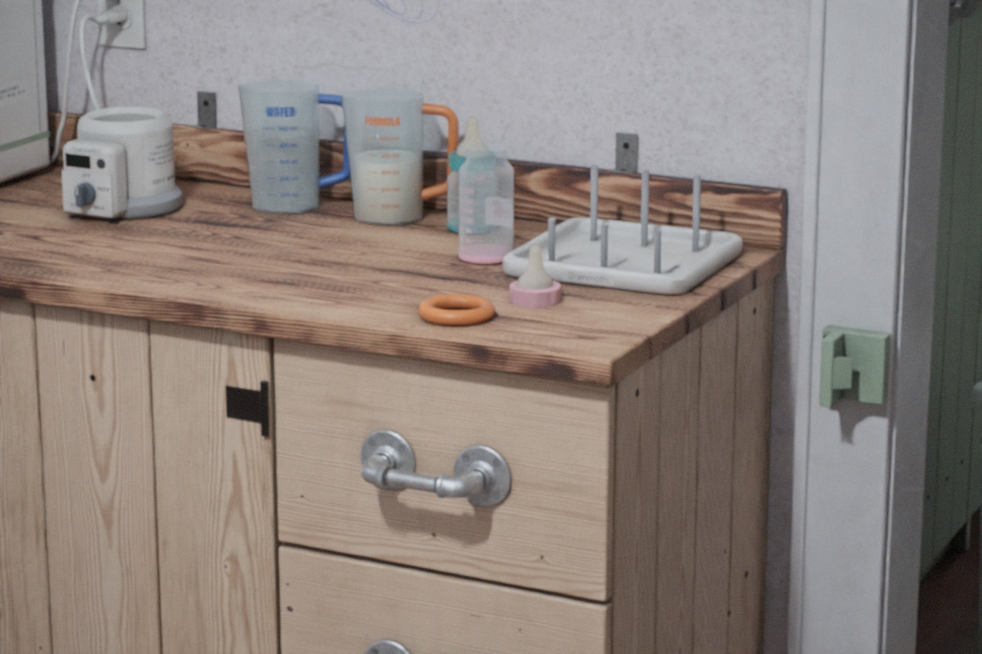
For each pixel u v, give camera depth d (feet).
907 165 9.081
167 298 8.674
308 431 8.630
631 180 9.517
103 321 8.905
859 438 9.385
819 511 9.536
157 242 9.443
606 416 8.094
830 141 9.138
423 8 9.803
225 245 9.381
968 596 13.099
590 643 8.338
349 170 9.914
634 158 9.546
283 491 8.742
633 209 9.544
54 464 9.173
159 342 8.818
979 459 13.457
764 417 9.495
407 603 8.628
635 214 9.546
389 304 8.591
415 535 8.542
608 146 9.597
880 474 9.384
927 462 12.490
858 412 9.360
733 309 9.028
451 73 9.820
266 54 10.178
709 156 9.420
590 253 9.180
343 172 9.919
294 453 8.680
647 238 9.274
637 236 9.405
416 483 8.264
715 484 9.089
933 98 9.263
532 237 9.506
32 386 9.126
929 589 13.192
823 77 9.089
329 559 8.728
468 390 8.301
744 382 9.237
